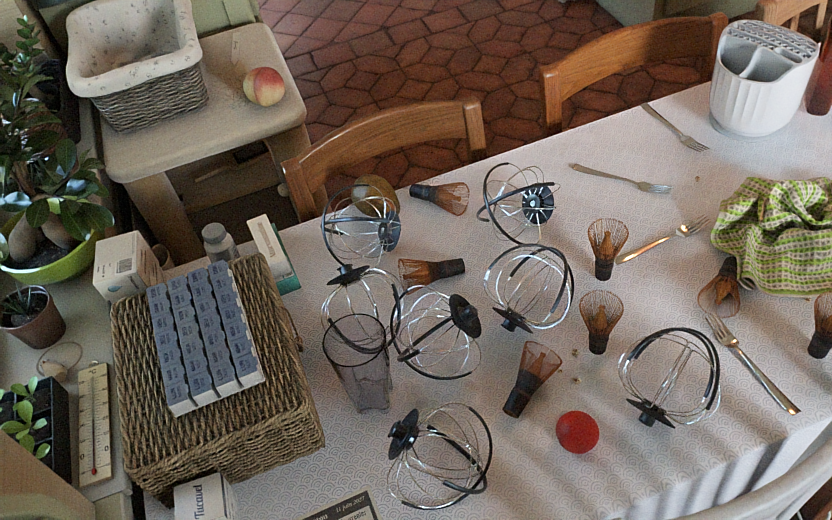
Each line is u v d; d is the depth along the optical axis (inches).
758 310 42.97
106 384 42.18
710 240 46.41
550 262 43.72
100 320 45.91
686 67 108.17
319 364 44.08
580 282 45.89
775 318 42.47
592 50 55.81
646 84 106.61
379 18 127.53
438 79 113.45
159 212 59.47
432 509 37.09
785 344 41.26
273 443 38.21
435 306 45.97
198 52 55.13
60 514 19.30
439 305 45.99
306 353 44.73
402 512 37.41
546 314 44.56
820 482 35.96
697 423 38.72
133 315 41.89
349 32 125.63
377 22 126.73
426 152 102.35
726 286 42.80
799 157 50.89
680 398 39.81
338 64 119.69
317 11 131.64
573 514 36.25
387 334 43.46
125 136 57.92
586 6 122.30
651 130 54.56
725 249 45.81
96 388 42.08
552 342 43.18
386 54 119.77
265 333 39.90
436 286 47.04
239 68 62.52
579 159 53.38
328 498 38.38
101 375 42.66
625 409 39.76
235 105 58.97
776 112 49.87
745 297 43.69
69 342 44.97
